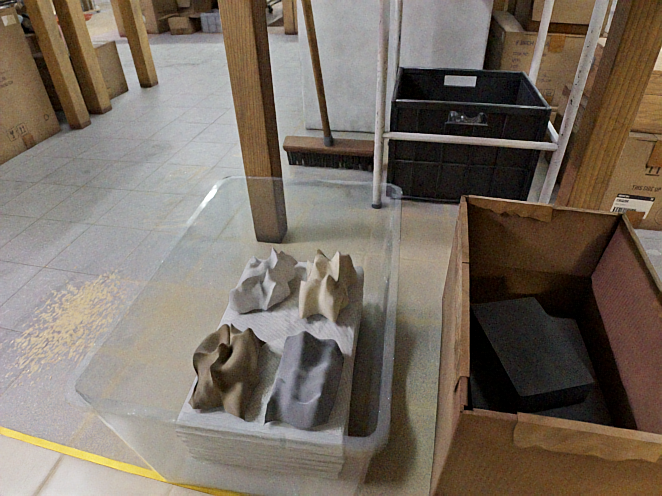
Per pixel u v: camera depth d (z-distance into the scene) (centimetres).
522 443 41.0
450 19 134.7
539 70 142.8
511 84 128.8
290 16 338.5
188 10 404.0
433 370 75.0
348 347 66.2
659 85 89.4
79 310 89.6
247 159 93.7
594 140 75.0
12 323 86.6
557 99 147.3
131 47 218.2
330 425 55.6
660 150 94.9
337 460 55.5
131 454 63.5
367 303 89.3
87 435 66.0
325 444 53.7
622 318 61.9
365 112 160.3
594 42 83.3
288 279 77.8
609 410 62.5
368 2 136.8
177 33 371.4
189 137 167.9
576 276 77.5
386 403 70.0
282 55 284.0
